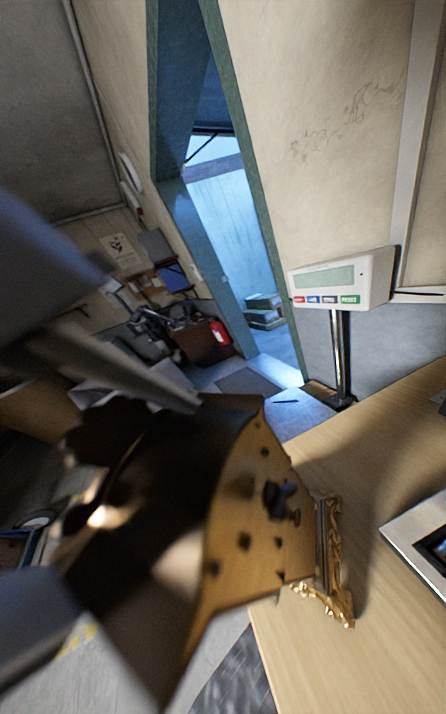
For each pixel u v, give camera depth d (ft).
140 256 8.767
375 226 1.257
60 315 8.820
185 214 4.304
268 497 0.212
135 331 9.395
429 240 1.086
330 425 1.051
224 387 6.072
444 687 0.406
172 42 1.787
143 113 2.677
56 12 2.559
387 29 0.796
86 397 4.025
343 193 1.290
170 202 4.106
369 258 1.104
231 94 1.486
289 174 1.513
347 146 1.125
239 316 6.141
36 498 4.463
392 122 0.935
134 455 0.219
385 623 0.491
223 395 0.323
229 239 9.736
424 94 0.793
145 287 9.450
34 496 4.542
